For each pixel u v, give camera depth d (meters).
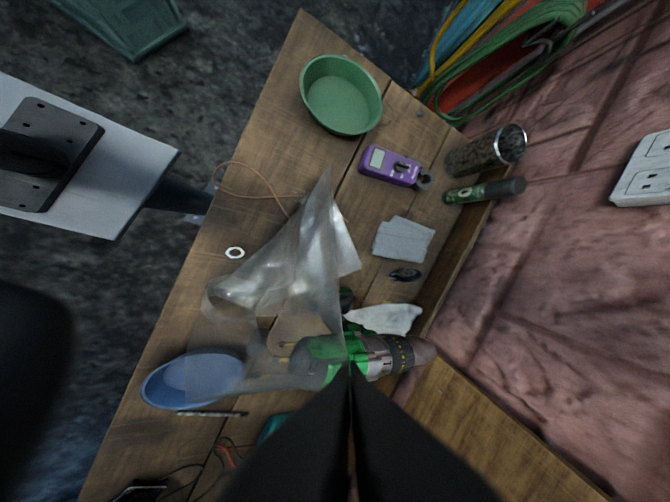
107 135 0.246
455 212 0.478
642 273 0.232
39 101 0.214
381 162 0.334
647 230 0.241
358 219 0.380
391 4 1.088
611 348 0.227
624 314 0.227
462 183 0.464
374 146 0.323
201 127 0.902
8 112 0.214
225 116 0.925
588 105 0.358
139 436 0.319
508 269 0.360
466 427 0.284
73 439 0.993
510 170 0.417
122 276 0.917
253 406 0.388
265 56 0.929
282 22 0.924
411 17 1.147
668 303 0.206
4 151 0.183
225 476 0.400
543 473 0.209
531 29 0.345
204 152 0.926
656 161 0.233
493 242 0.406
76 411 0.970
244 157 0.285
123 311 0.949
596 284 0.256
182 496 0.374
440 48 1.025
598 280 0.255
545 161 0.382
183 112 0.865
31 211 0.230
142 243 0.917
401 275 0.414
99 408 1.004
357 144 0.345
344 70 0.284
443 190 0.446
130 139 0.254
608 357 0.228
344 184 0.353
